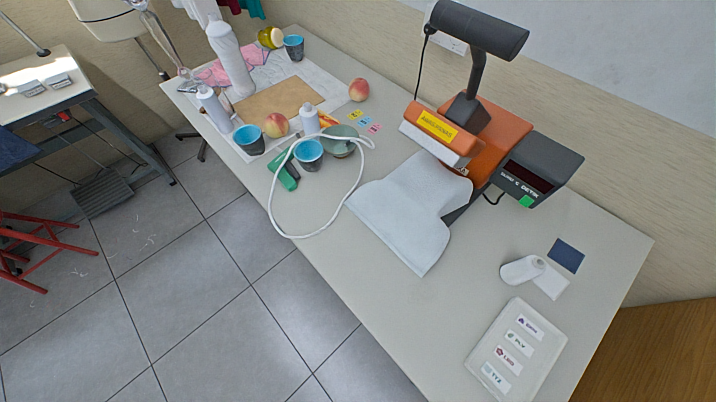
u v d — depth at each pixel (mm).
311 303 1375
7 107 1080
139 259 1523
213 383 1205
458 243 634
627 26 458
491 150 553
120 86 1652
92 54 1472
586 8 482
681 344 584
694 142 483
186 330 1322
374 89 944
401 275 598
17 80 1176
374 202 638
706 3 386
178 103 929
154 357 1264
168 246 1561
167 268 1491
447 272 599
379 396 1166
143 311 1374
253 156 790
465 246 630
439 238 562
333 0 948
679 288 663
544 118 654
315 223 671
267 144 814
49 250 1565
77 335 1323
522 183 534
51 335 1325
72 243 1586
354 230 659
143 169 1774
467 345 523
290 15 1211
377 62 974
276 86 958
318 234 655
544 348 515
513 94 675
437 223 550
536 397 478
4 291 1445
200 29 1746
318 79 979
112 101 1673
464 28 274
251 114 883
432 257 577
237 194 1741
